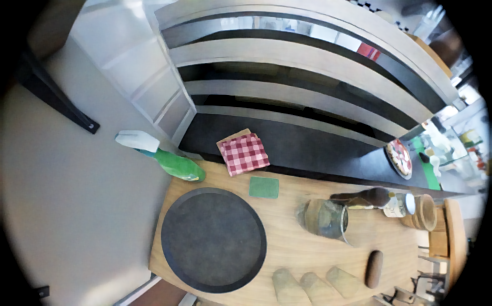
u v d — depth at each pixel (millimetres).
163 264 229
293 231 275
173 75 289
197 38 301
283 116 404
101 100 116
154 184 306
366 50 1088
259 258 241
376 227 225
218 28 399
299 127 423
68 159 74
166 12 121
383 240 192
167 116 321
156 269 217
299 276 206
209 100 528
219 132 427
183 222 296
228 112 452
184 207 319
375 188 152
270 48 197
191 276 215
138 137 131
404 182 257
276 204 318
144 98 217
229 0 110
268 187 313
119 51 109
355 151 359
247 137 401
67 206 65
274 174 361
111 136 155
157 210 320
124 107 171
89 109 98
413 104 124
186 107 411
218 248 261
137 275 179
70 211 68
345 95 351
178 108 365
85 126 95
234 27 604
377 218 239
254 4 114
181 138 424
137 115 211
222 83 322
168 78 274
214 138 415
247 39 187
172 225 291
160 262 231
